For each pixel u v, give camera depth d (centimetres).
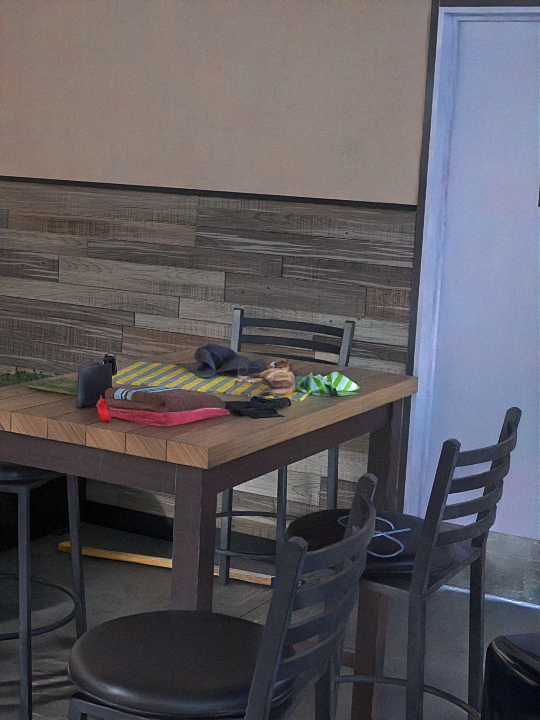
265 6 486.1
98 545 523.4
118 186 524.5
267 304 499.4
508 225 462.5
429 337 477.9
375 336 479.0
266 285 498.7
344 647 362.8
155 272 522.3
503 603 480.1
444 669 414.7
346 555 203.3
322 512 314.0
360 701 358.5
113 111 524.5
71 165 537.7
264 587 483.8
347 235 479.4
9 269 558.5
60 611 447.6
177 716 205.7
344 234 479.9
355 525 233.4
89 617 443.5
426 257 465.6
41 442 278.4
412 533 299.8
